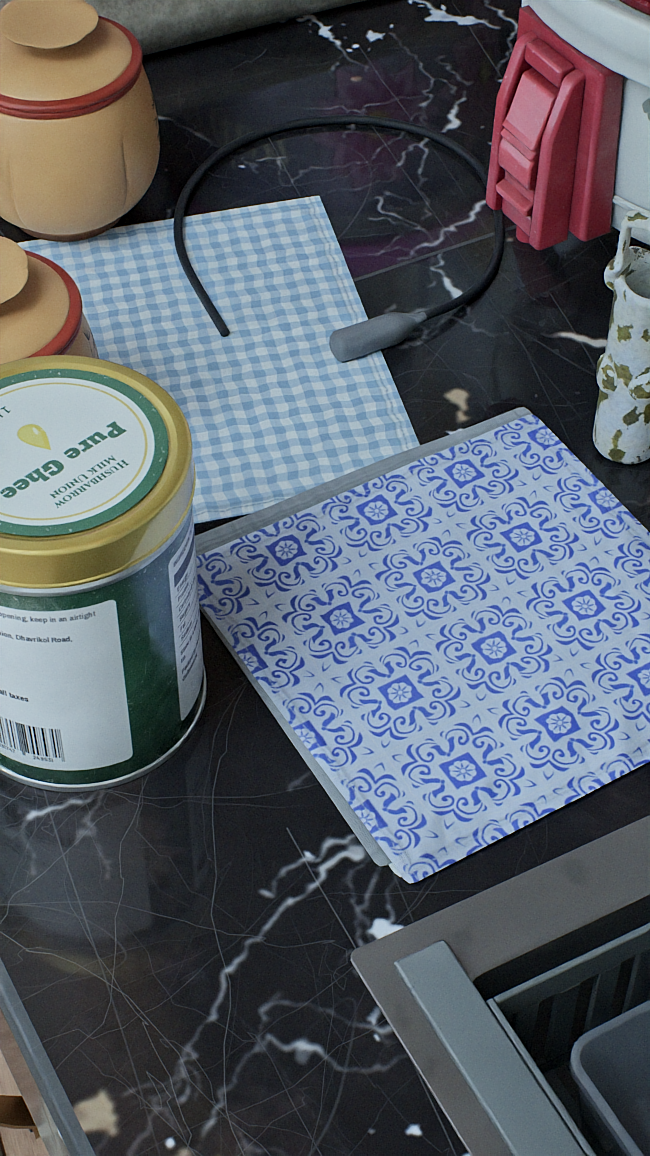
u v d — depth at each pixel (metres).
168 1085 0.704
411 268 1.009
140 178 0.995
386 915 0.752
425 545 0.876
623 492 0.903
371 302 0.991
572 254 1.017
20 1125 1.037
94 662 0.735
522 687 0.822
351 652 0.835
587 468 0.913
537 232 0.899
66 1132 0.694
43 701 0.749
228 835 0.776
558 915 0.750
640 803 0.787
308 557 0.871
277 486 0.904
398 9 1.171
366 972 0.734
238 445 0.921
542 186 0.881
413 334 0.975
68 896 0.757
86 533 0.693
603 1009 0.772
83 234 1.019
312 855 0.770
